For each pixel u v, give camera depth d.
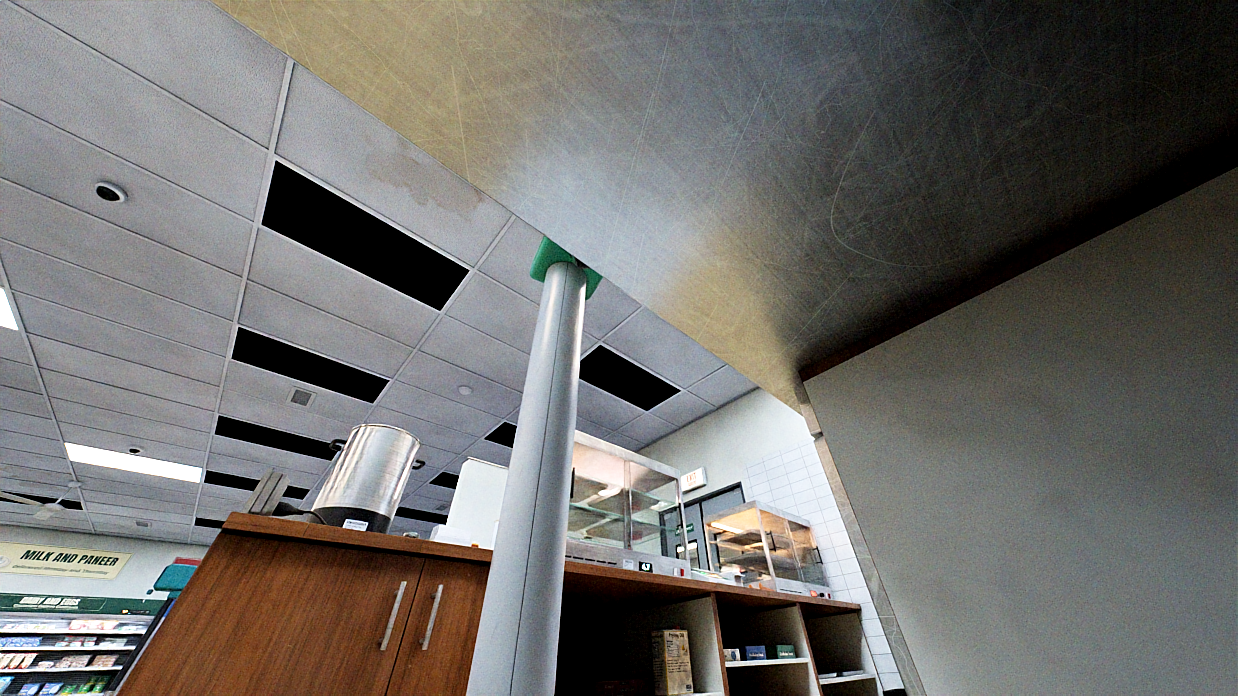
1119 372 0.271
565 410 0.787
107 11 1.719
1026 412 0.298
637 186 0.279
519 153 0.258
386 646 0.877
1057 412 0.285
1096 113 0.256
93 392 3.787
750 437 4.075
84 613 6.014
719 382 4.179
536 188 0.277
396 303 3.102
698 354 3.791
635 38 0.214
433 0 0.198
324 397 4.032
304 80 1.949
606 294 3.136
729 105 0.242
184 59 1.861
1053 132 0.264
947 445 0.326
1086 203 0.308
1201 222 0.273
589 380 4.023
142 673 0.670
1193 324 0.256
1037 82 0.240
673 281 0.349
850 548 2.967
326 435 4.635
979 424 0.316
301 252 2.703
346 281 2.911
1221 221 0.266
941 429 0.334
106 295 2.902
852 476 0.370
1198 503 0.226
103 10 1.716
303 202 2.421
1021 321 0.325
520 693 0.492
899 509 0.331
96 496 5.660
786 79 0.233
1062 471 0.271
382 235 2.623
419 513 6.849
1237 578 0.207
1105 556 0.242
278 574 0.841
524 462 0.694
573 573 1.327
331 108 2.048
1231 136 0.272
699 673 1.676
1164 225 0.286
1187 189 0.285
